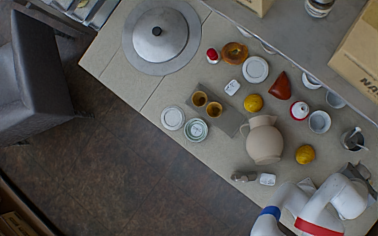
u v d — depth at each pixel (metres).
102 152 2.442
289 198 0.991
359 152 1.215
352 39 0.579
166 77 1.401
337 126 1.238
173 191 2.311
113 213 2.412
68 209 2.502
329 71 0.746
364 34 0.574
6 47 2.129
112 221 2.413
